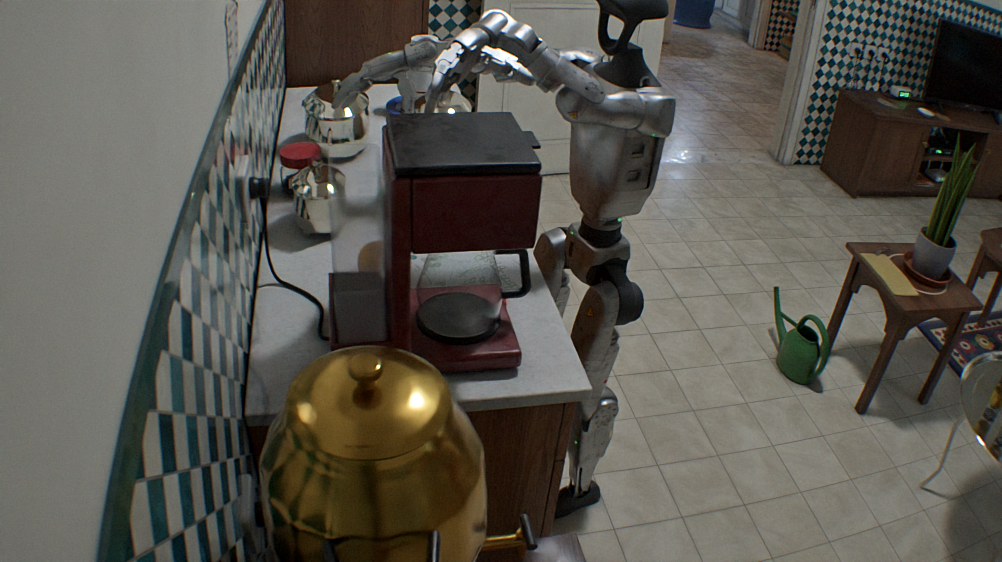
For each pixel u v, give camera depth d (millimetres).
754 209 3491
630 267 2956
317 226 1301
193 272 701
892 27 3625
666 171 3762
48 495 287
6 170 266
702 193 3583
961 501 1939
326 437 631
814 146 3989
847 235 3362
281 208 1415
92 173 394
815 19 3512
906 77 3835
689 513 1927
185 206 659
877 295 2927
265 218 1128
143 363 475
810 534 1863
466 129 960
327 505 634
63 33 326
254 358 1044
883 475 2051
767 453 2130
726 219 3374
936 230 2114
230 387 882
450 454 677
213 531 672
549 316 1185
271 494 668
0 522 227
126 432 419
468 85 3400
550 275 1720
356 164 1597
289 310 1146
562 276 1761
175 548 514
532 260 1320
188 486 594
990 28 3730
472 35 1101
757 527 1887
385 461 629
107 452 389
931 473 2052
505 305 1147
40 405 295
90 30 372
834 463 2097
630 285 1555
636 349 2520
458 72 1127
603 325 1536
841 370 2486
